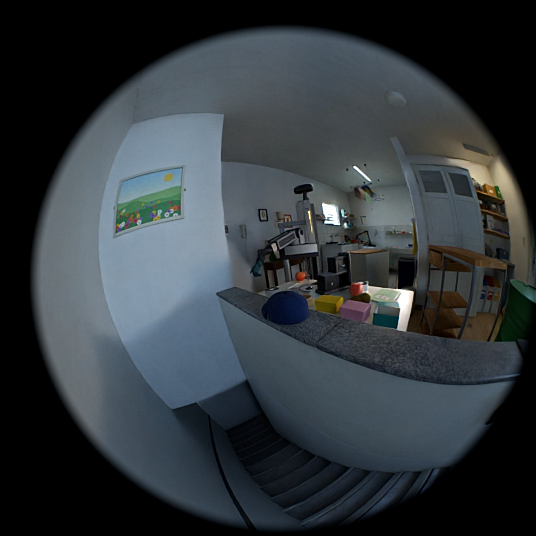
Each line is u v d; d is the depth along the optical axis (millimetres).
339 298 705
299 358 508
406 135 814
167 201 749
